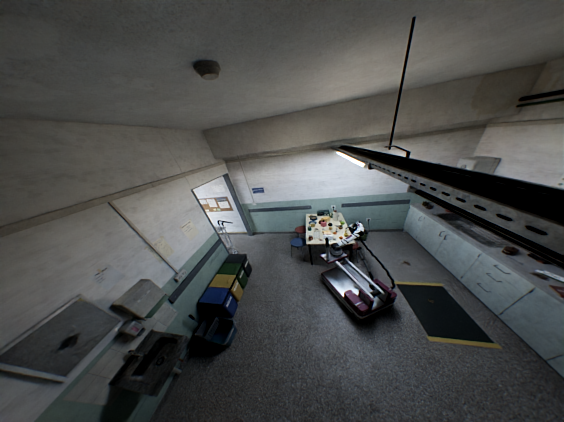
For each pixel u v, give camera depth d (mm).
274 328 2053
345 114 2155
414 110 2018
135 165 1534
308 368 1651
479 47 971
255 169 3167
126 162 1460
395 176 678
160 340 1482
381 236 3432
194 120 1753
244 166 3166
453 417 1260
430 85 1861
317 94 1477
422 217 2776
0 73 535
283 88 1153
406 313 1989
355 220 3524
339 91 1496
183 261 1969
